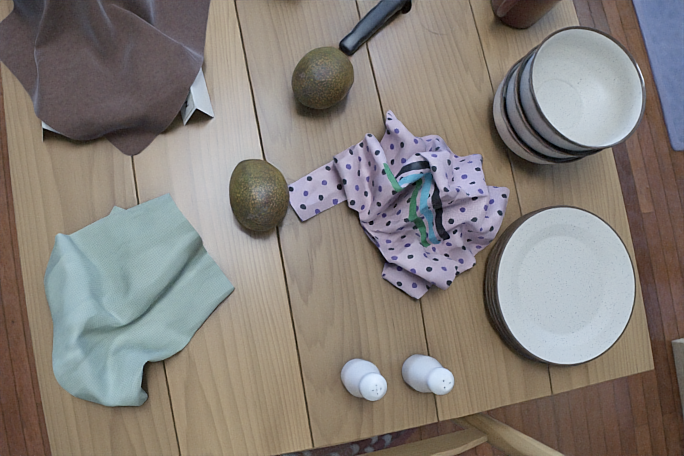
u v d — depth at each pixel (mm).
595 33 464
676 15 1366
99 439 543
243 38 576
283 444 545
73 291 487
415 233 544
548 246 536
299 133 569
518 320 523
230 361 551
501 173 569
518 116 494
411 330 555
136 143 564
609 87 492
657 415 1288
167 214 506
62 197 561
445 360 553
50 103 521
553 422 1284
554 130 455
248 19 578
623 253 526
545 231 533
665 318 1308
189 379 549
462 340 555
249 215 498
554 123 507
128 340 531
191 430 545
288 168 566
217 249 559
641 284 1314
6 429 1266
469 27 582
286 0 580
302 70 509
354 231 562
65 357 469
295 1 581
